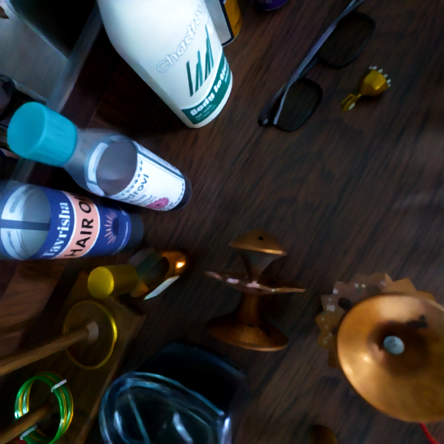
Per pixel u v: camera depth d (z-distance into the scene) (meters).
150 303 0.256
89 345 0.256
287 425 0.204
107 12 0.140
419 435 0.178
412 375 0.126
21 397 0.265
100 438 0.257
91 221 0.198
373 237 0.200
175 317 0.246
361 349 0.133
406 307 0.126
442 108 0.195
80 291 0.267
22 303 0.269
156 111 0.280
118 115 0.258
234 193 0.241
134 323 0.242
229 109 0.252
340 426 0.193
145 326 0.255
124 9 0.138
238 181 0.241
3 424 0.300
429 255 0.187
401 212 0.196
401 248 0.193
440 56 0.200
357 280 0.164
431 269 0.186
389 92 0.208
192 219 0.252
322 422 0.197
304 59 0.212
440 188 0.190
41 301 0.291
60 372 0.264
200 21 0.173
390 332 0.135
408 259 0.191
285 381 0.208
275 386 0.210
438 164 0.192
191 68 0.189
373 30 0.213
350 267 0.203
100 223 0.207
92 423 0.255
